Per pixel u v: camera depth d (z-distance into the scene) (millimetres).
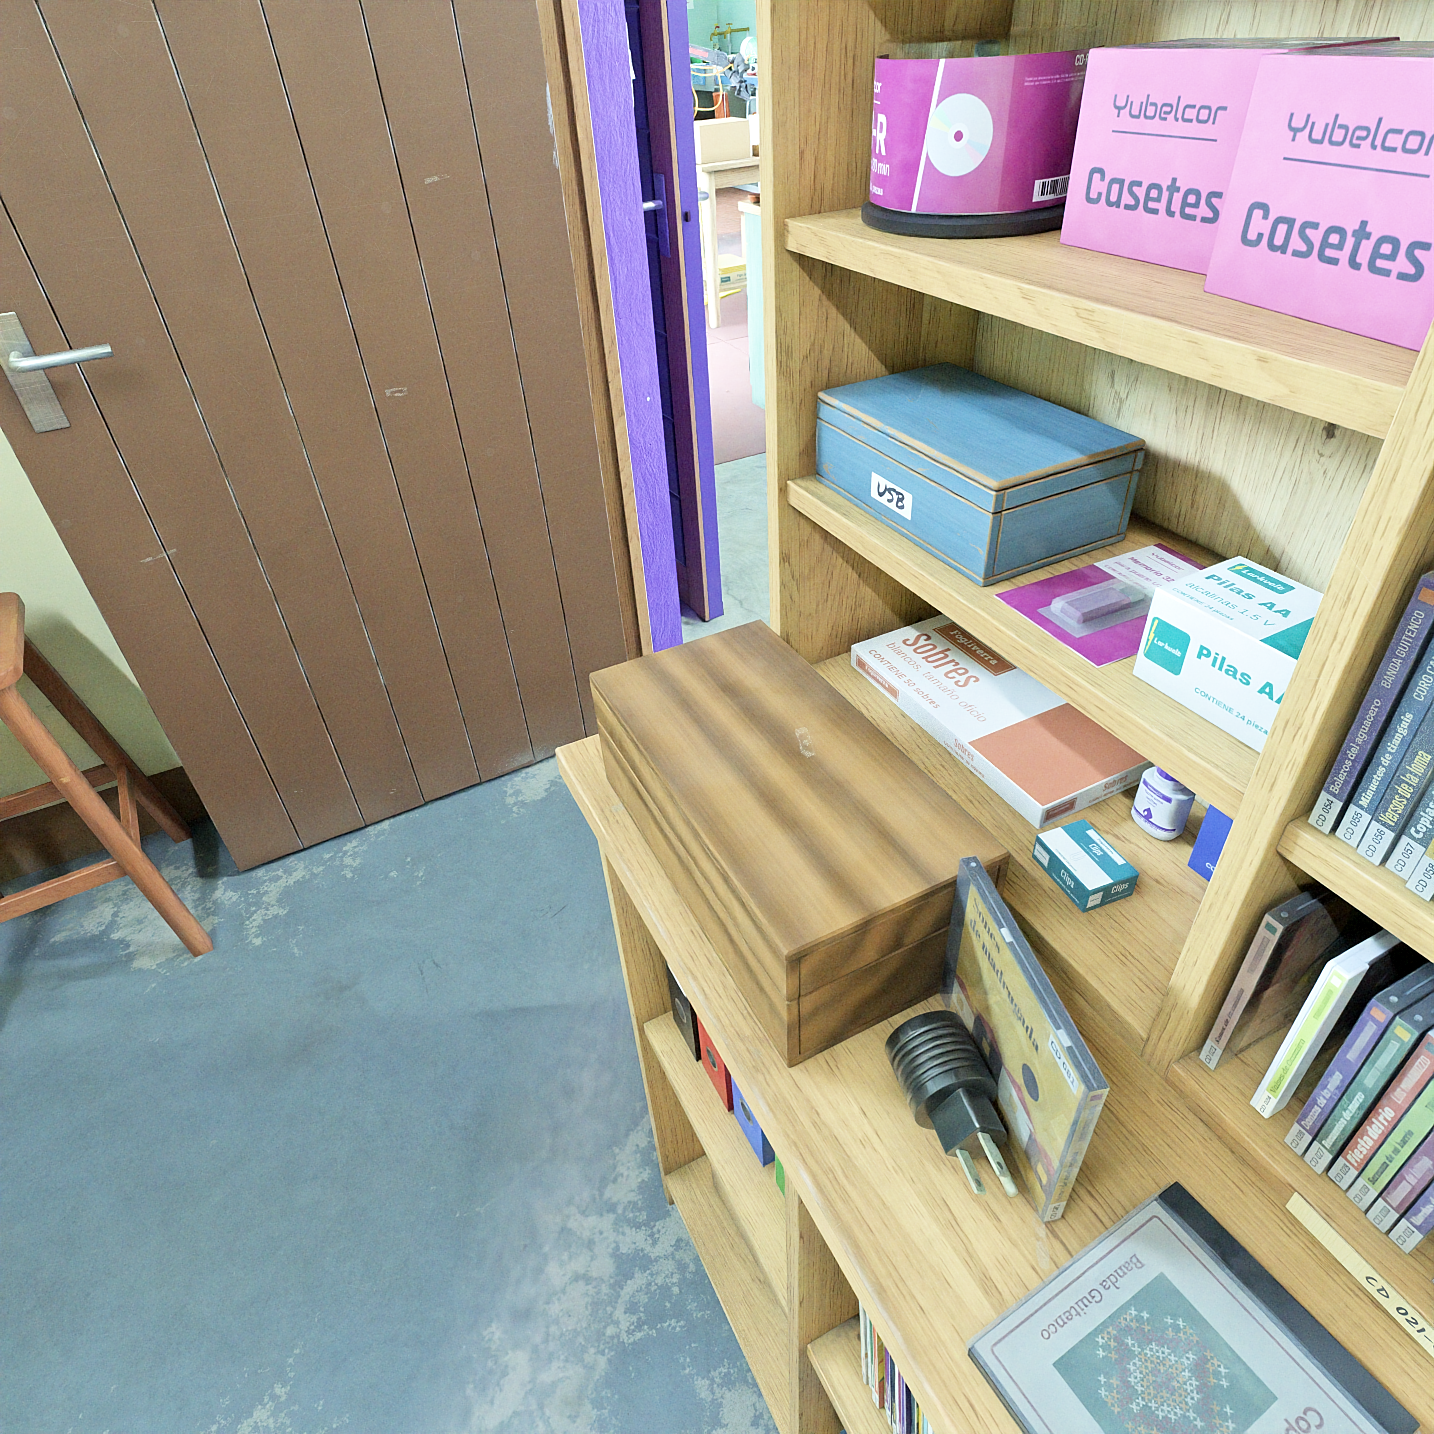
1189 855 640
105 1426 1121
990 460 566
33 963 1698
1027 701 751
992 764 693
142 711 1815
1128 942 585
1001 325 709
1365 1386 403
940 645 822
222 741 1672
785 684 675
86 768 1825
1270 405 538
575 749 800
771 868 533
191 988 1632
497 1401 1118
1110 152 466
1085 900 598
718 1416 1094
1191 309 399
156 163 1216
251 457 1452
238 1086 1475
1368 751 371
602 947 1651
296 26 1212
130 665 1527
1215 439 577
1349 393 328
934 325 714
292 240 1331
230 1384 1149
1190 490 604
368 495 1569
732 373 4158
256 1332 1193
